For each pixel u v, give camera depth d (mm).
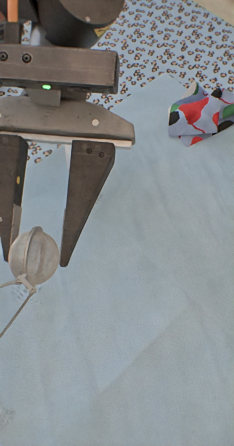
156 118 684
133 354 502
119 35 781
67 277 552
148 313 530
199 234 584
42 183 621
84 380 490
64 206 603
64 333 517
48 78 296
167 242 578
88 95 708
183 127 652
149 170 635
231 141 663
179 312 527
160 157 647
